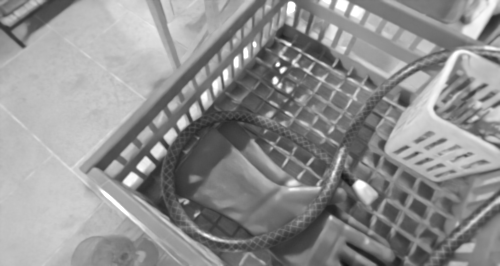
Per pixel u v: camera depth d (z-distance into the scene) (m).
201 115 0.441
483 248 0.309
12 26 1.754
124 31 1.946
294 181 0.400
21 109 1.713
